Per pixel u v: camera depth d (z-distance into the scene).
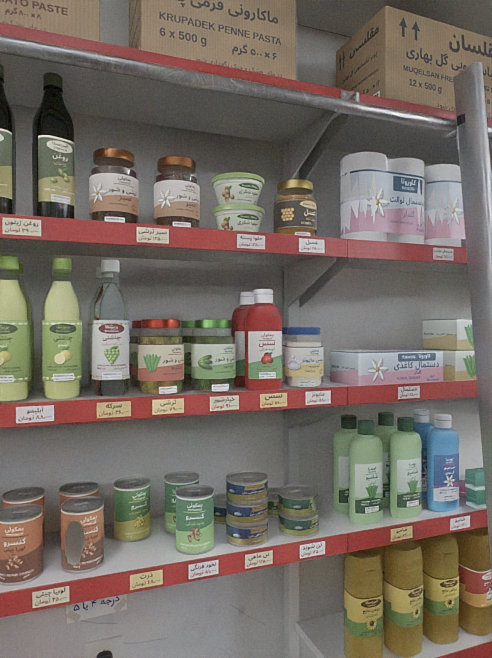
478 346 0.987
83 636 1.114
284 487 1.073
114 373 0.868
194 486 1.000
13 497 0.934
